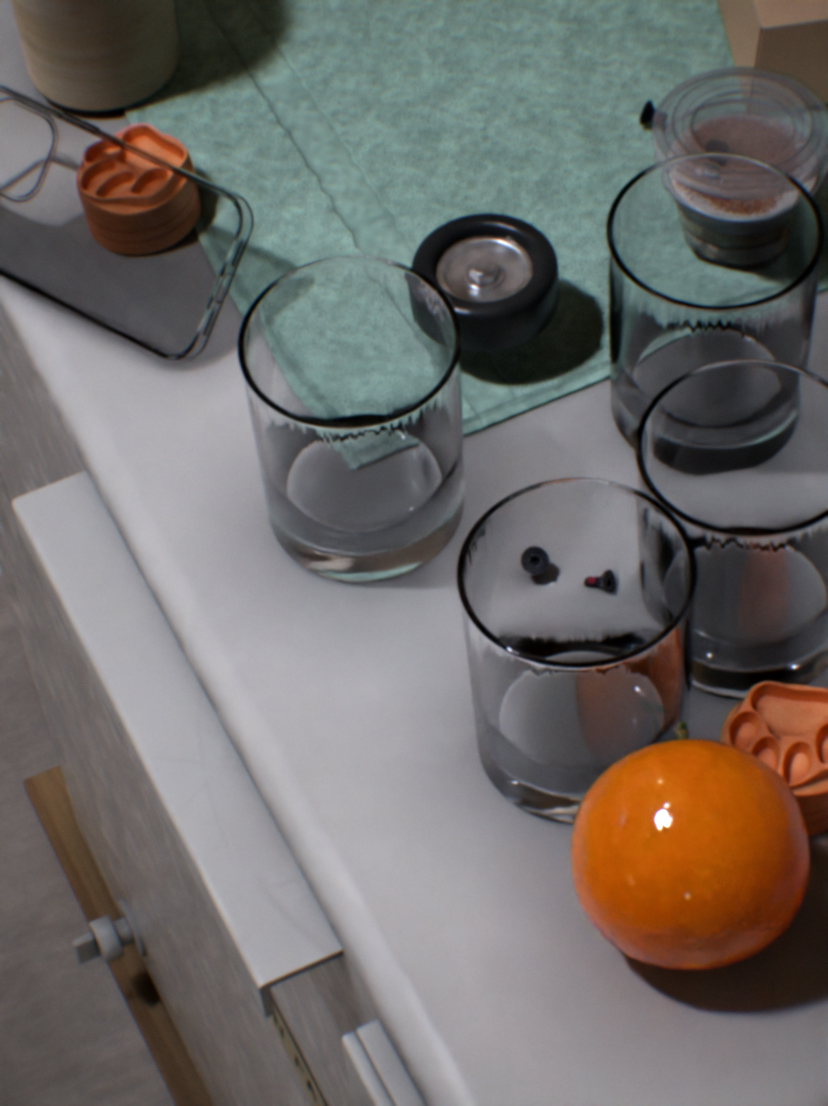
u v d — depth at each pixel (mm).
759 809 955
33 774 2186
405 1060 1006
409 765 1068
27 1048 2038
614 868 956
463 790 1059
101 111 1301
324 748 1075
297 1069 1359
